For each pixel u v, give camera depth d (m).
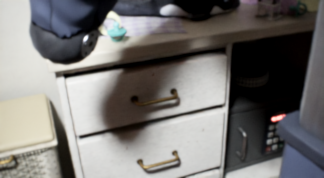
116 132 0.859
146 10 0.916
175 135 0.914
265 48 1.430
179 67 0.823
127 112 0.828
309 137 0.346
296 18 0.915
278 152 1.246
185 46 0.798
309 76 0.335
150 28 0.859
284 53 1.317
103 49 0.742
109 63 0.773
